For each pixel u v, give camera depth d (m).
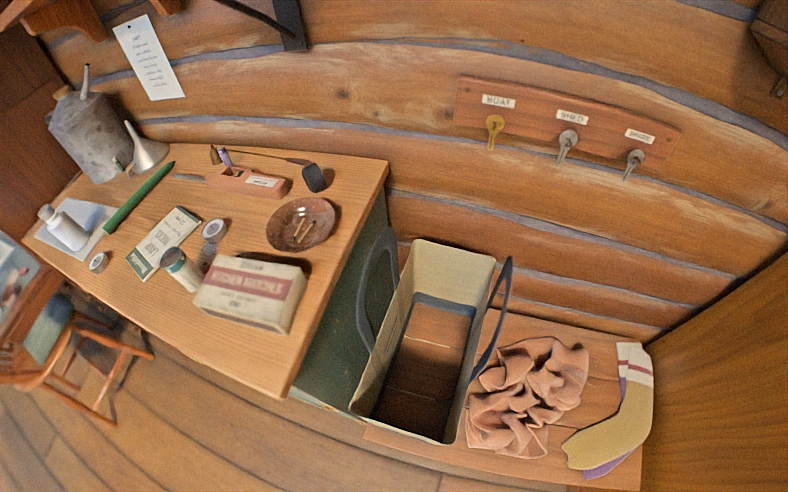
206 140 0.571
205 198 0.456
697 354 0.493
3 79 0.340
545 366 0.615
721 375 0.408
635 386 0.604
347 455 0.957
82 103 0.411
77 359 1.129
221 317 0.320
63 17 0.281
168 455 0.916
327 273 0.361
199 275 0.347
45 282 0.556
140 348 1.185
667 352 0.600
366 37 0.337
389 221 0.630
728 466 0.317
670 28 0.206
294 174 0.472
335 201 0.430
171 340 0.312
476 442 0.573
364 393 0.473
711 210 0.354
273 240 0.369
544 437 0.552
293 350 0.307
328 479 0.906
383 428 0.605
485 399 0.615
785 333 0.289
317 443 0.981
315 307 0.336
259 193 0.435
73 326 0.788
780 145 0.231
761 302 0.351
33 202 0.484
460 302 0.719
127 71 0.452
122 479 0.831
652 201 0.387
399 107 0.406
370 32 0.328
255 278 0.318
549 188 0.442
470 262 0.576
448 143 0.447
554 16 0.247
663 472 0.467
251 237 0.399
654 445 0.532
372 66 0.365
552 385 0.628
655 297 0.570
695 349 0.503
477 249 0.621
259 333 0.318
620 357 0.663
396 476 0.912
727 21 0.174
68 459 0.837
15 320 0.474
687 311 0.562
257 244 0.392
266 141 0.534
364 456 0.954
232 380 1.115
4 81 0.343
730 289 0.452
